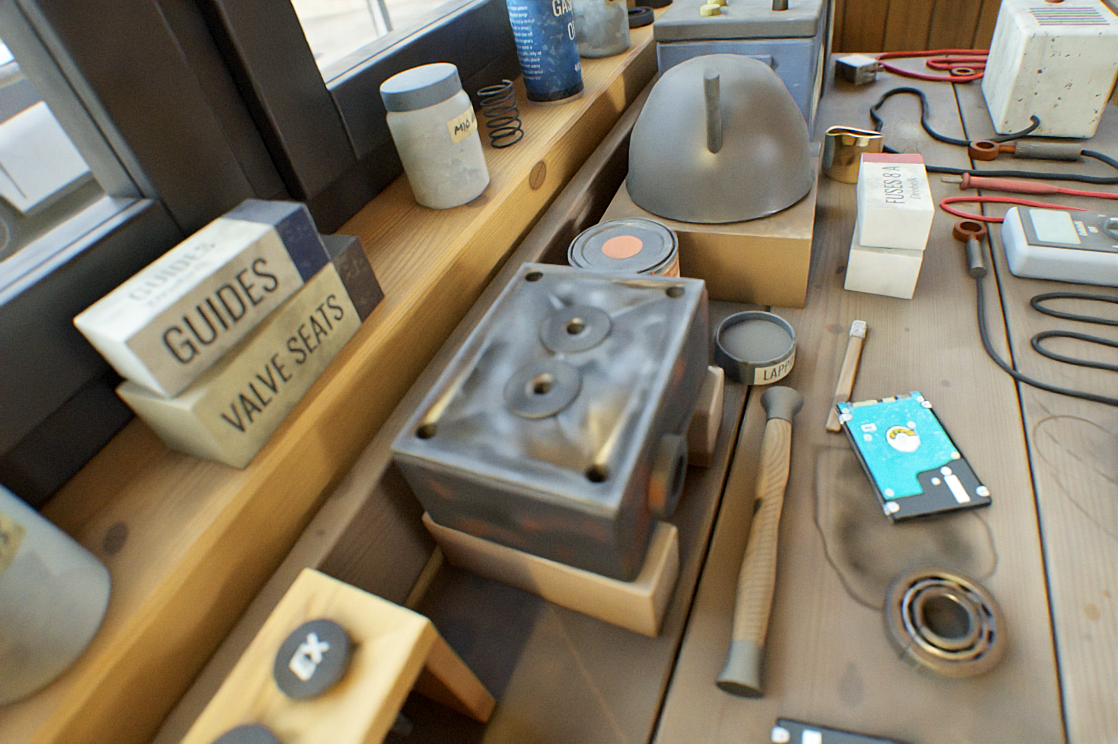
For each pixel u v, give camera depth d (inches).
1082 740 10.18
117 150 12.16
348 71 18.21
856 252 19.79
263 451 12.21
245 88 14.67
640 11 32.35
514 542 12.51
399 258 17.12
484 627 14.17
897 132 29.28
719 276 20.94
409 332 15.67
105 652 9.25
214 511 11.19
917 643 11.64
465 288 17.83
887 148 27.67
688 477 16.39
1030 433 15.33
